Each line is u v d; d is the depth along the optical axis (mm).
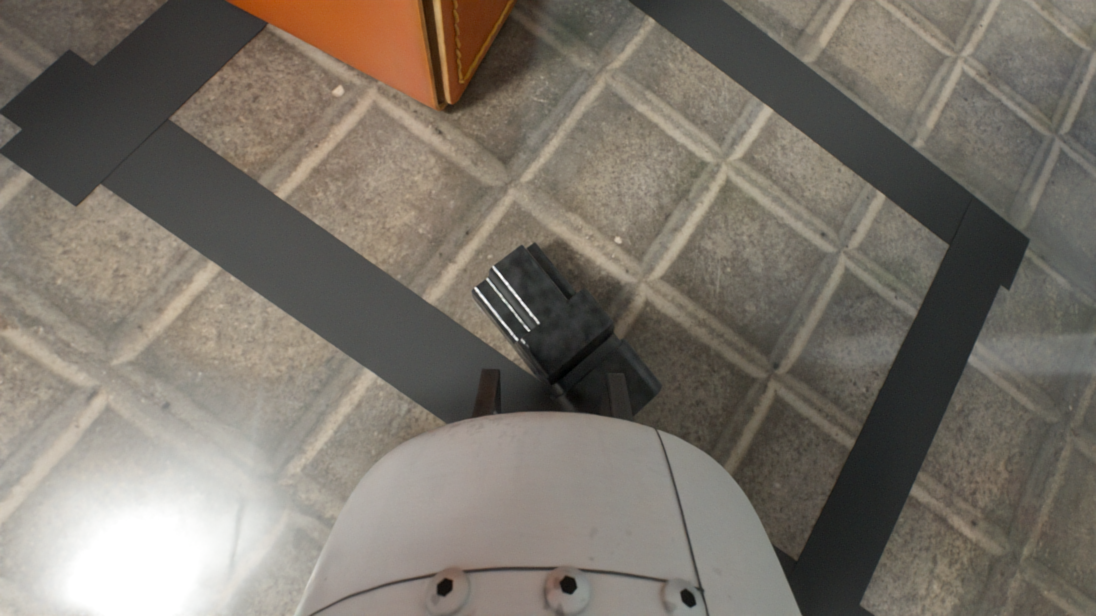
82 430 125
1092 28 216
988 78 200
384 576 52
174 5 145
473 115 157
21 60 136
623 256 159
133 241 134
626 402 95
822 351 166
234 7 149
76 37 139
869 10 194
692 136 170
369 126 151
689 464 69
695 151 170
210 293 135
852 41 190
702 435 154
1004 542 167
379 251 145
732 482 73
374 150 150
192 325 133
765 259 168
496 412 93
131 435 127
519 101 161
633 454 66
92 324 129
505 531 54
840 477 160
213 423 130
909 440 167
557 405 133
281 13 133
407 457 69
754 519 68
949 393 172
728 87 176
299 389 136
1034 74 205
